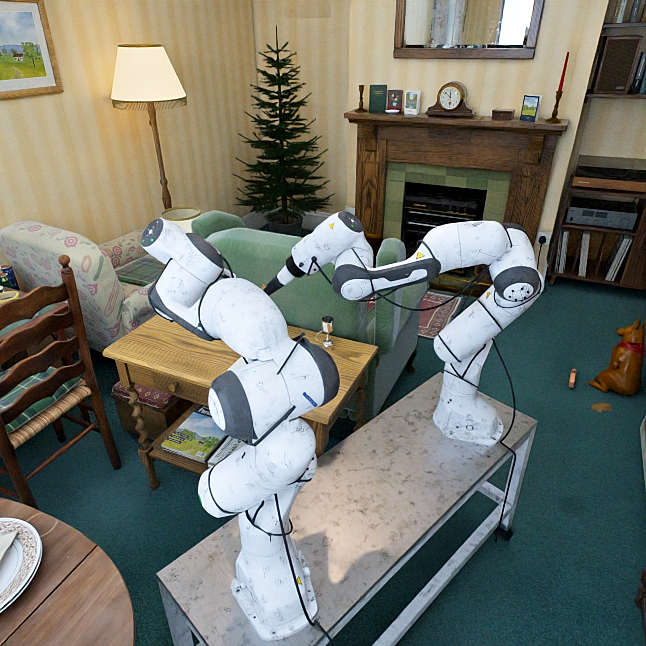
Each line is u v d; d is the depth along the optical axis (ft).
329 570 4.156
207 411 7.617
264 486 3.039
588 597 5.977
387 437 5.458
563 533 6.696
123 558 6.440
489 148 11.865
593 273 12.500
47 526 4.035
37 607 3.502
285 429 2.735
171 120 12.127
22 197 9.223
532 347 10.437
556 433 8.283
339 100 14.181
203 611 3.888
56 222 9.930
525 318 11.444
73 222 10.270
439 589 5.359
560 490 7.295
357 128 12.923
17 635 3.341
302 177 14.226
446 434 5.447
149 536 6.702
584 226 11.830
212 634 3.745
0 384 5.684
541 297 12.294
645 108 11.445
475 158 12.090
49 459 6.606
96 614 3.441
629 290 12.557
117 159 10.932
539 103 10.887
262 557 3.750
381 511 4.643
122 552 6.511
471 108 11.453
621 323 11.222
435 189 13.901
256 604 3.827
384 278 4.016
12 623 3.406
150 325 6.658
